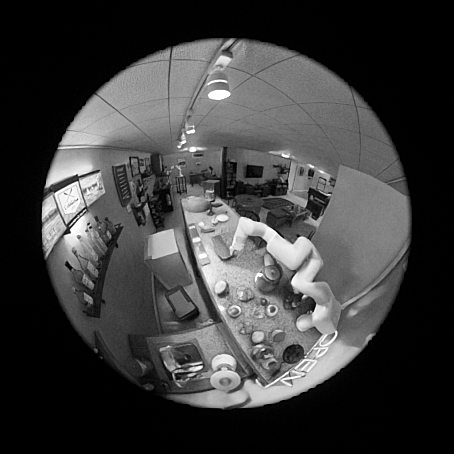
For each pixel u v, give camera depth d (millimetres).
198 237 1053
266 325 424
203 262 822
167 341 408
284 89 172
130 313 533
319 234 870
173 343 407
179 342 428
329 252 692
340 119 159
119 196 956
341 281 460
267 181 4921
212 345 451
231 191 4506
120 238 897
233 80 178
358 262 342
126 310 504
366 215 309
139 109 247
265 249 960
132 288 806
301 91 138
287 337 326
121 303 494
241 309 528
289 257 343
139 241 1474
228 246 960
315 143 792
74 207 192
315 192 5102
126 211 1163
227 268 791
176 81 140
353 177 388
